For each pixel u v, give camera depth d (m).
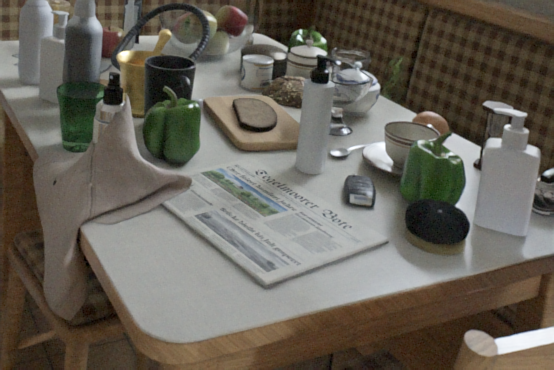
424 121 1.285
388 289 0.867
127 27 1.740
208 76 1.622
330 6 2.603
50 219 1.048
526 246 0.997
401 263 0.926
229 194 1.056
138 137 1.250
